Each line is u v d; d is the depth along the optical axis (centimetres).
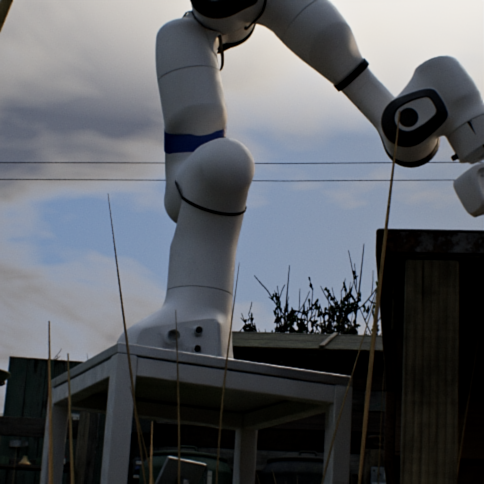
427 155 207.3
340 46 204.1
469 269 145.8
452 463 134.5
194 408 210.2
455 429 135.6
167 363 172.8
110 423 167.4
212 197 193.5
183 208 196.5
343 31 203.5
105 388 181.9
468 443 218.0
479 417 219.1
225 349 190.8
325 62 205.1
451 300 140.2
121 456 166.3
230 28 207.2
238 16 204.6
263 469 726.1
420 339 139.3
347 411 182.4
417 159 206.7
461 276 147.6
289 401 197.1
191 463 543.4
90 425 816.4
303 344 824.5
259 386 177.7
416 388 137.6
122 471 165.9
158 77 206.3
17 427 745.8
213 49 206.8
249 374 177.6
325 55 203.9
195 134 204.5
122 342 189.2
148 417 207.0
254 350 799.1
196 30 205.8
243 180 193.4
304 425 779.0
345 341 862.9
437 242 142.1
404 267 146.6
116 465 165.7
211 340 189.6
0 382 338.7
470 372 204.7
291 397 179.5
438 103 196.6
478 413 219.4
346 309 2041.3
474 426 218.8
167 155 206.0
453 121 197.3
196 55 203.7
